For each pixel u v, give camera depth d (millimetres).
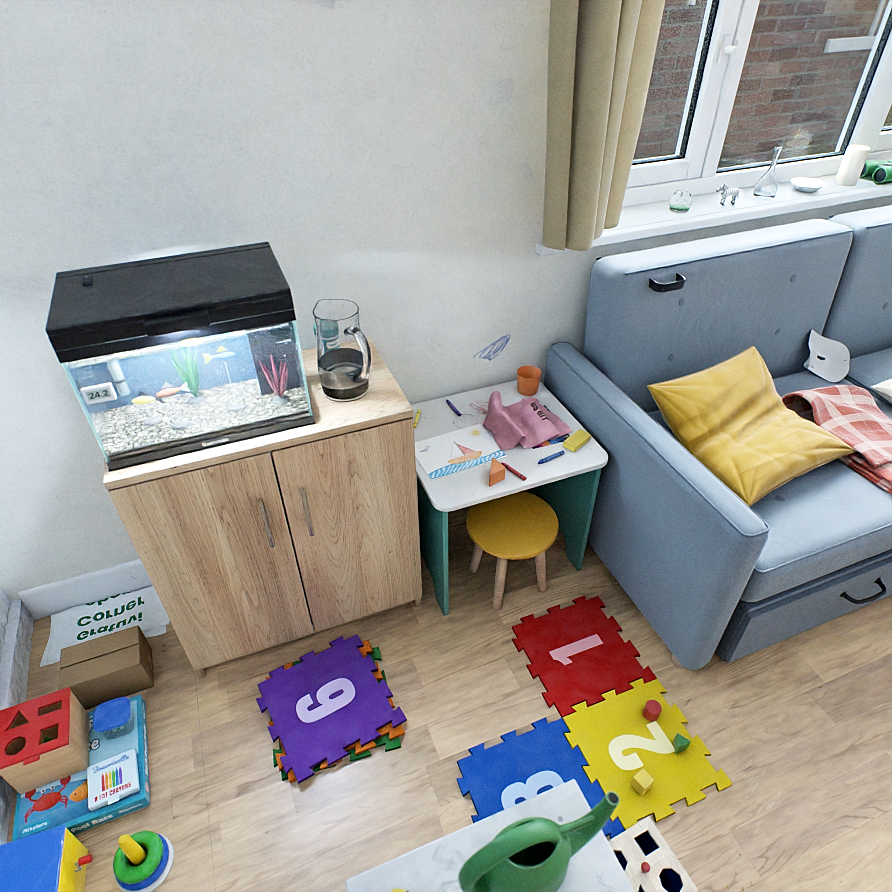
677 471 1518
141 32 1190
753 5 1764
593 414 1807
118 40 1184
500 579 1846
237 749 1598
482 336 1912
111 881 1378
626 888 937
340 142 1436
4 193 1259
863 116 2154
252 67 1288
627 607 1923
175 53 1228
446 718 1656
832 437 1732
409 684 1732
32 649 1826
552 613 1895
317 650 1816
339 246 1580
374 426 1432
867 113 2143
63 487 1693
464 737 1617
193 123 1308
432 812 1480
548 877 876
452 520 2212
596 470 1757
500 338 1942
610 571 1948
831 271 1993
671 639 1708
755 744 1597
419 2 1329
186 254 1321
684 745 1552
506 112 1535
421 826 1457
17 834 1402
